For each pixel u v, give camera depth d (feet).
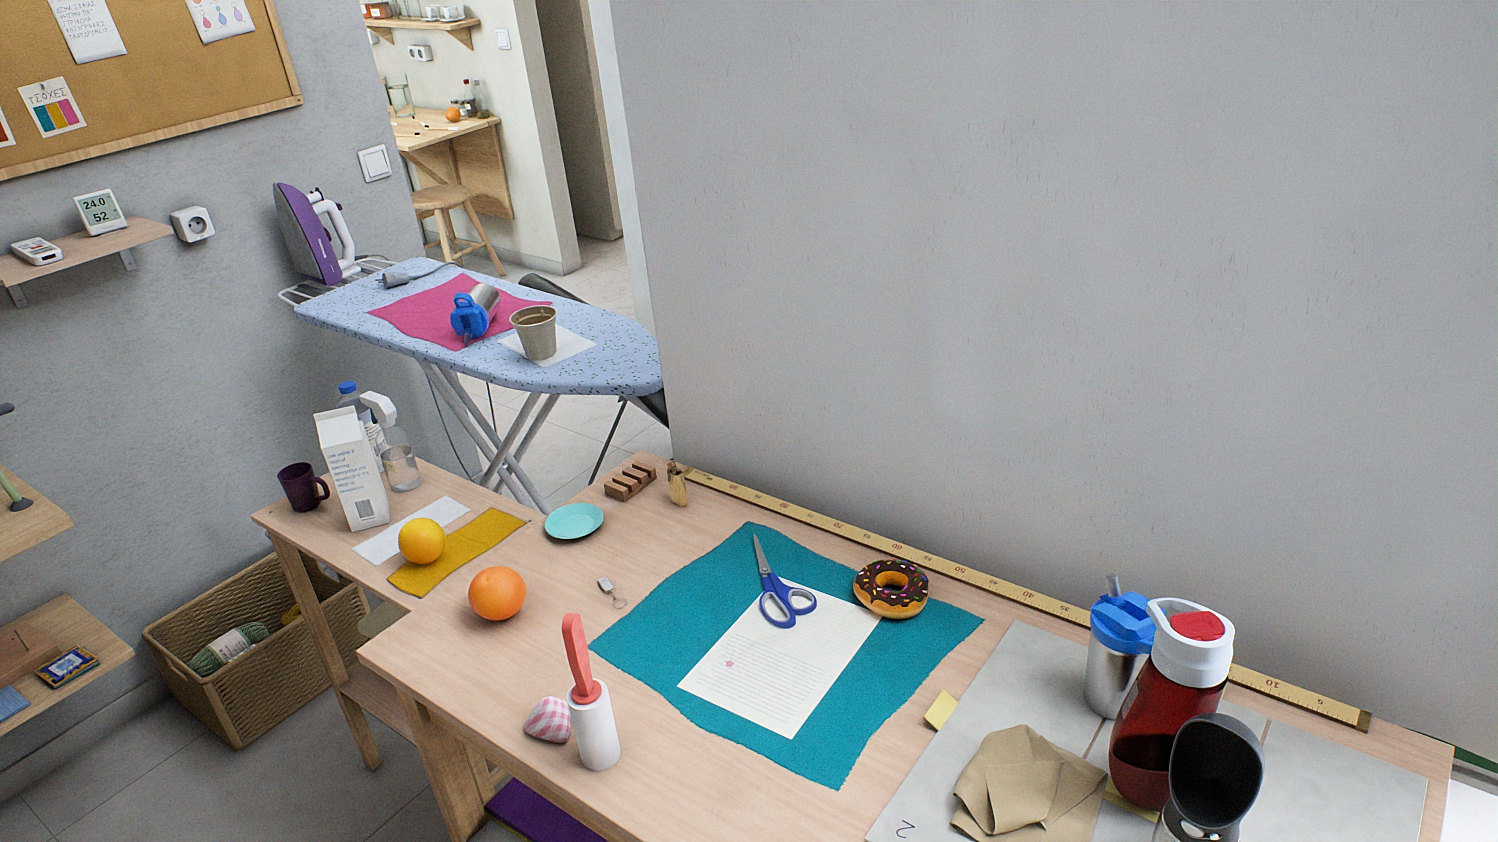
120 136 6.703
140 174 6.904
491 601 4.231
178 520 7.750
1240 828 3.202
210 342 7.601
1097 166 3.431
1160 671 2.920
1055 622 4.106
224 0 7.016
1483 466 3.126
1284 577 3.727
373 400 5.852
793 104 4.073
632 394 5.940
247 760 7.362
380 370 8.917
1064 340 3.820
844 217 4.177
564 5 14.934
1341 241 3.079
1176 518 3.877
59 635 6.775
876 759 3.566
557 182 14.874
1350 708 3.582
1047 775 3.328
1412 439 3.217
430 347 6.567
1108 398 3.829
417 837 6.661
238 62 7.204
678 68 4.340
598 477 10.372
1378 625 3.573
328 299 7.460
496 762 4.151
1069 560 4.309
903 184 3.938
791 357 4.751
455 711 3.923
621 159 11.078
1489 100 2.699
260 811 6.946
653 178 4.752
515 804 4.911
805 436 4.940
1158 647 2.908
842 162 4.056
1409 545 3.374
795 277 4.500
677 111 4.457
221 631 8.129
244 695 7.353
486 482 7.664
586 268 15.707
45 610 7.027
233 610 8.169
